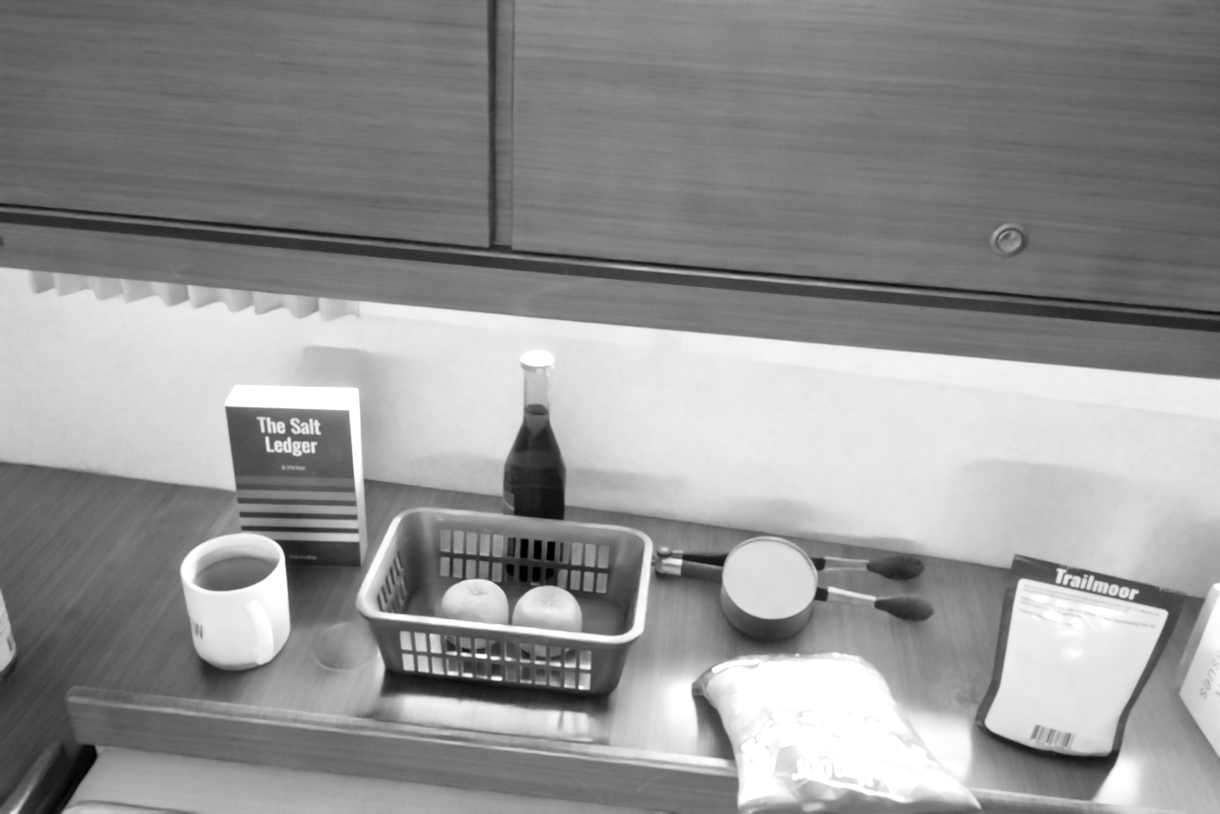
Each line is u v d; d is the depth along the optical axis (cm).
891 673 99.8
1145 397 104.6
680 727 92.6
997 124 72.8
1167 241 75.5
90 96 77.6
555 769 86.2
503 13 74.1
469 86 74.8
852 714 82.9
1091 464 109.3
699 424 114.4
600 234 78.9
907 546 116.0
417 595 104.7
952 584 111.6
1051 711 89.6
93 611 106.0
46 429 125.6
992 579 112.7
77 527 117.1
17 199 81.9
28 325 120.6
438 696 94.1
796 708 84.2
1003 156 73.8
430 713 92.4
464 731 86.6
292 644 98.6
